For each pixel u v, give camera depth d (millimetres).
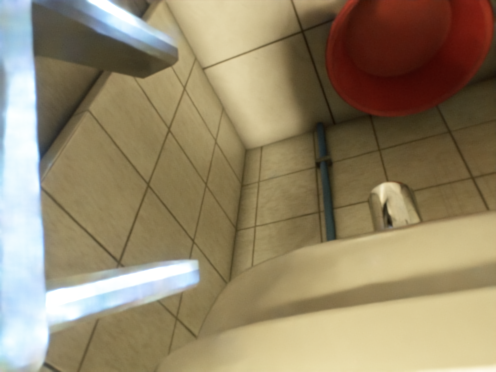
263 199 983
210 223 821
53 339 414
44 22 106
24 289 73
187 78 899
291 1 877
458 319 227
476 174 781
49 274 429
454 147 853
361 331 245
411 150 897
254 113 1079
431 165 843
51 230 446
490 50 915
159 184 678
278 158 1075
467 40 841
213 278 773
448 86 882
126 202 583
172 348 597
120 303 103
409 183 833
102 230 522
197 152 849
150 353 548
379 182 869
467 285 259
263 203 972
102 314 99
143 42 127
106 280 100
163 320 594
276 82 1011
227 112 1084
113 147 587
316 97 1031
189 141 826
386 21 885
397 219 471
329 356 242
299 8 885
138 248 581
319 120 1078
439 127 913
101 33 115
